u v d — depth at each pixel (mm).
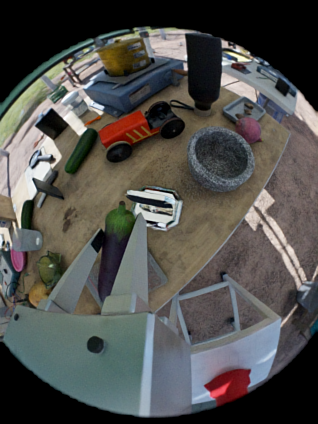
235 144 236
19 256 390
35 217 396
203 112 314
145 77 286
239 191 296
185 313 1012
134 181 341
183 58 1395
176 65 285
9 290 355
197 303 1007
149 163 340
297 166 943
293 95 306
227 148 263
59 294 85
